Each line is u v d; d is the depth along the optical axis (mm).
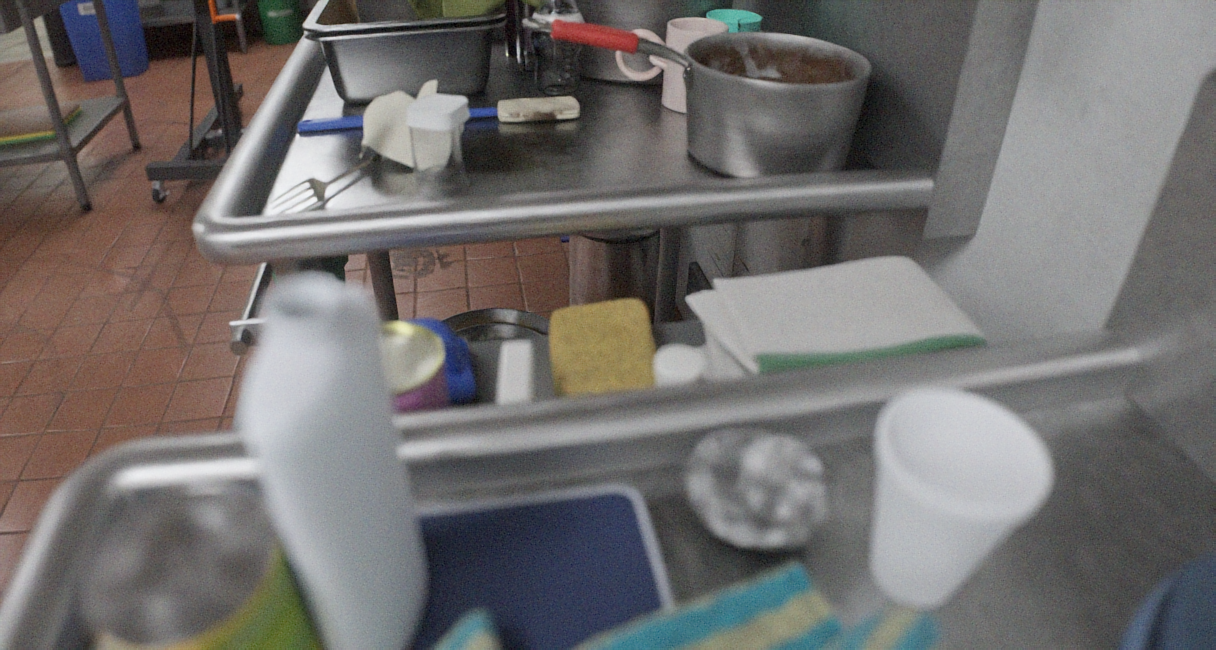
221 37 2772
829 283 638
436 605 362
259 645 256
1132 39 522
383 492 294
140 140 3347
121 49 4139
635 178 779
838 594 369
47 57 4797
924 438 370
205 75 4188
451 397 586
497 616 357
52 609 319
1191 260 428
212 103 3750
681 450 442
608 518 408
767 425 442
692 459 447
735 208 683
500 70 1096
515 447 420
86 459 1656
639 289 1811
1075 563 377
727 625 334
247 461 402
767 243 1317
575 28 752
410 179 780
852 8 818
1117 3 531
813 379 456
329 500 259
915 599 358
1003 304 715
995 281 724
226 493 287
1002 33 627
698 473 394
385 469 295
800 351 552
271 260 636
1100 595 359
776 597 349
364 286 2277
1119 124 547
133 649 228
